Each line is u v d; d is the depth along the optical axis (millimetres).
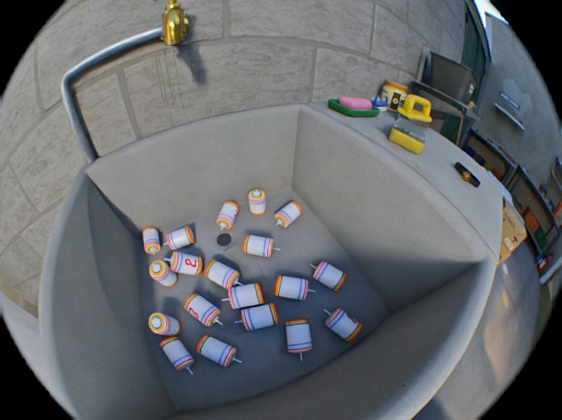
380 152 234
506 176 1349
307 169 419
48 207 195
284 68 315
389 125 328
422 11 219
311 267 363
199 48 217
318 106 369
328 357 235
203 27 188
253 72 297
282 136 394
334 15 240
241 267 360
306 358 236
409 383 56
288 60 304
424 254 196
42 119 97
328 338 260
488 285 82
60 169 187
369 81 421
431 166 221
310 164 400
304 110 354
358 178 283
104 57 122
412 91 527
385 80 402
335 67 353
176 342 217
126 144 266
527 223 817
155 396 123
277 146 408
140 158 268
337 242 401
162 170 310
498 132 1266
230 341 255
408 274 230
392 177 220
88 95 155
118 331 160
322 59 326
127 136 258
